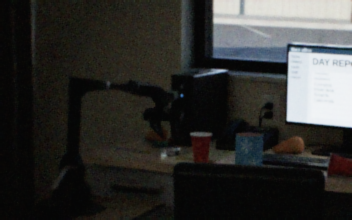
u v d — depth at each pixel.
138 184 3.809
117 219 3.439
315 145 4.199
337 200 4.255
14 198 0.985
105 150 3.981
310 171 2.885
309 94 4.050
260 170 2.905
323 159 3.807
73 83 3.487
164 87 4.507
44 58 4.732
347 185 3.478
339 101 4.001
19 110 1.000
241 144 3.645
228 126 4.116
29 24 1.000
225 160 3.841
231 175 2.893
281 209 2.895
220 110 4.282
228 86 4.383
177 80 4.072
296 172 2.891
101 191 3.906
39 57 4.742
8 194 0.976
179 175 2.914
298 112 4.083
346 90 3.981
